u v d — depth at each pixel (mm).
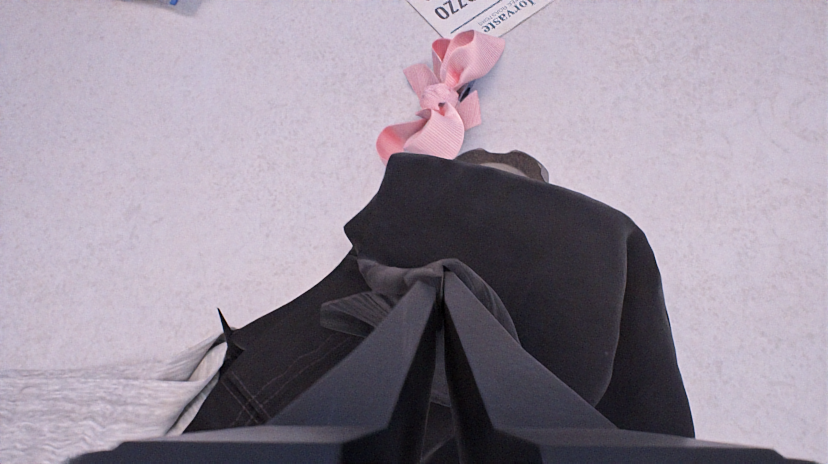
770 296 235
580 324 191
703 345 231
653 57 286
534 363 86
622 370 211
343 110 300
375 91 302
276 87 312
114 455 50
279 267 271
